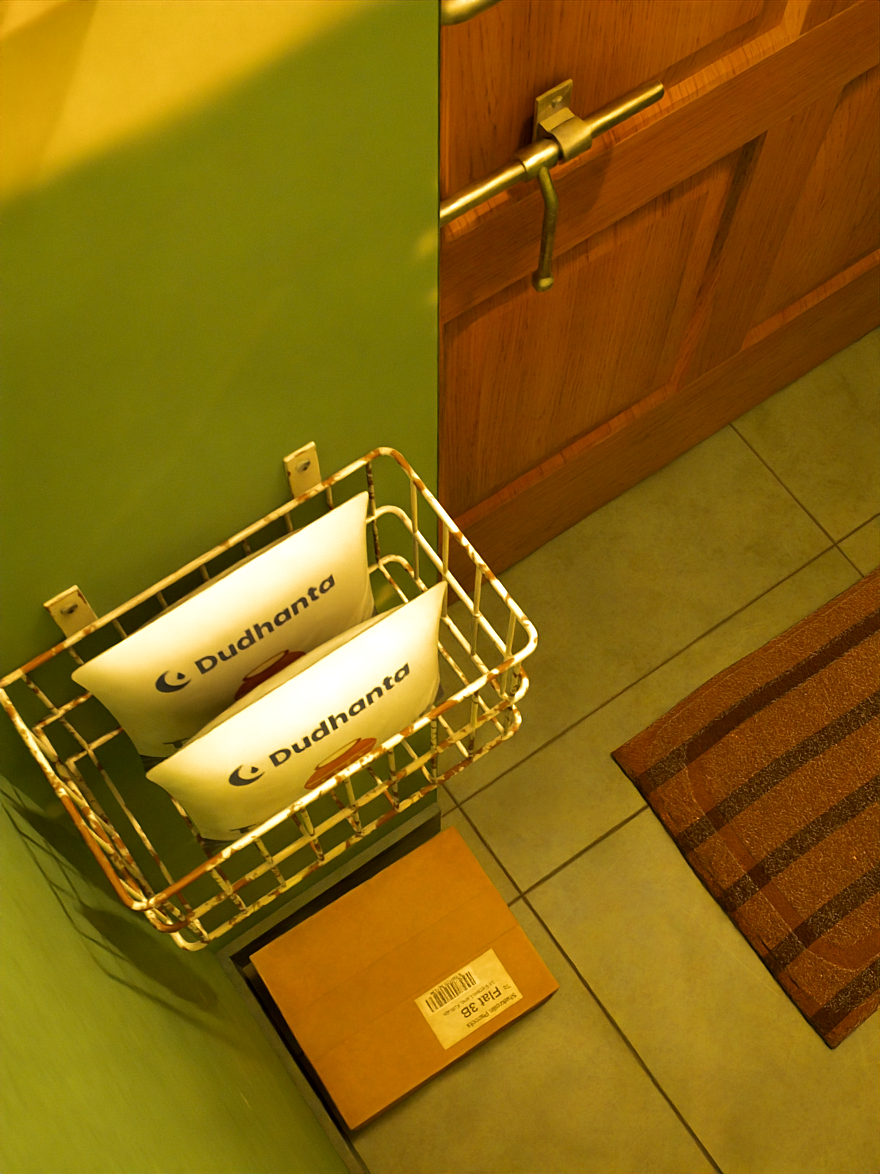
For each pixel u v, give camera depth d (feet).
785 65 3.424
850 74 3.687
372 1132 4.649
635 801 5.065
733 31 3.180
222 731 1.872
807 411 5.658
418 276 1.830
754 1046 4.755
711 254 4.175
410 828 4.691
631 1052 4.747
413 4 1.392
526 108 2.915
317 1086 4.701
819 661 5.226
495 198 3.142
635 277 3.940
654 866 4.978
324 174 1.529
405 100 1.510
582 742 5.145
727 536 5.452
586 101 3.035
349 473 2.152
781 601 5.353
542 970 4.463
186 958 3.487
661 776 5.060
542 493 4.905
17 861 1.921
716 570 5.399
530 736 5.152
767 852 4.961
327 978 4.450
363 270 1.736
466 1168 4.610
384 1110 4.483
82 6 1.147
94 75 1.214
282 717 1.915
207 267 1.536
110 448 1.713
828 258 4.786
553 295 3.713
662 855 4.993
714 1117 4.672
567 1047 4.751
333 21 1.342
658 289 4.109
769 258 4.407
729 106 3.420
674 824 4.996
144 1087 1.772
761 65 3.350
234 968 4.521
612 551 5.426
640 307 4.136
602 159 3.250
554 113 2.945
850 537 5.454
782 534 5.457
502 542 5.074
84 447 1.676
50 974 1.640
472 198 2.878
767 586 5.376
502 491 4.726
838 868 4.951
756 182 3.880
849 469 5.562
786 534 5.457
